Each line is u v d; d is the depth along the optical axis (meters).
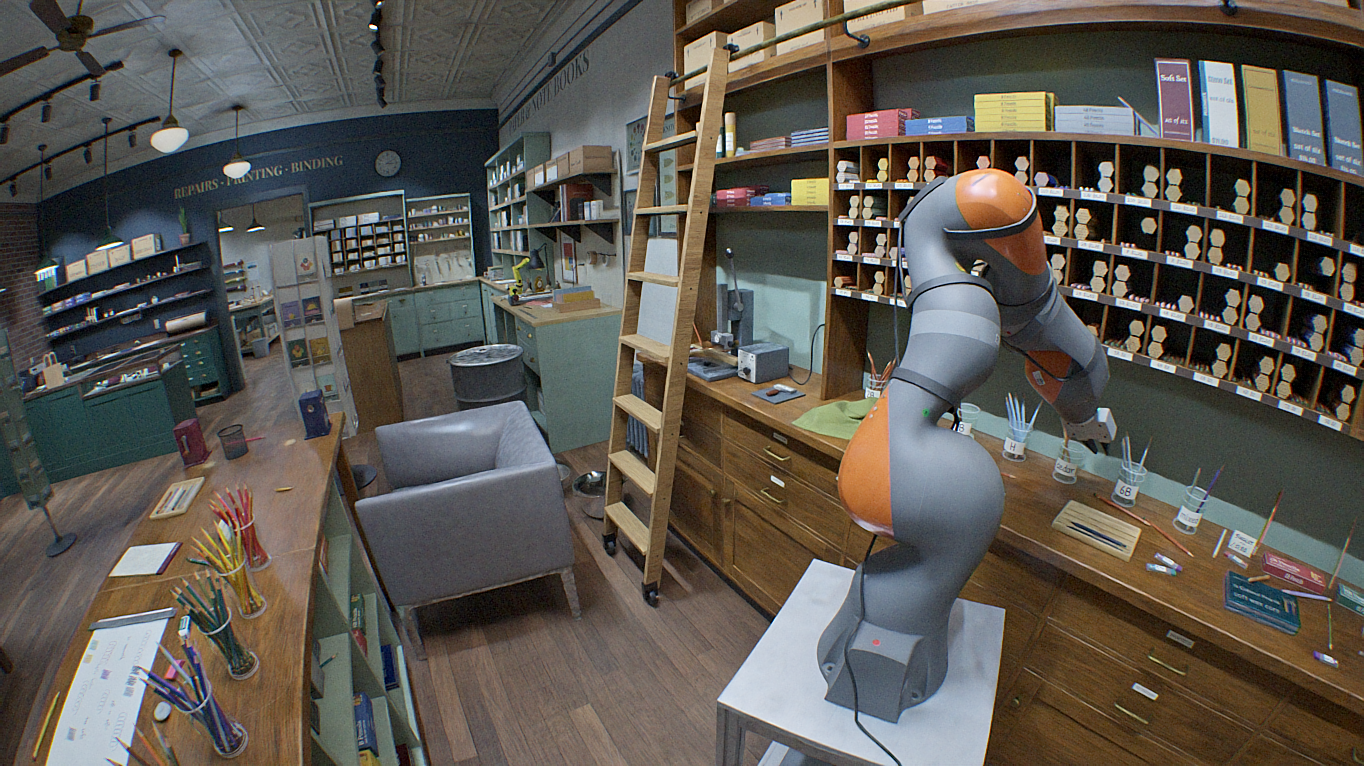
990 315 0.595
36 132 1.131
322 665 0.785
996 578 0.919
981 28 0.832
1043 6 0.689
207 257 3.978
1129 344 0.759
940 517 0.558
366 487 2.696
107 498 2.033
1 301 1.550
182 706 0.289
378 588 1.857
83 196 2.553
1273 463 0.584
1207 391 0.728
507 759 1.175
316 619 0.852
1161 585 0.606
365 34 2.769
